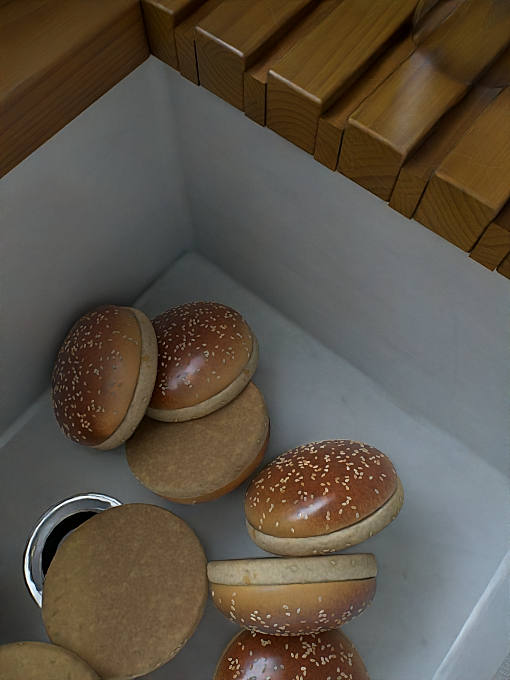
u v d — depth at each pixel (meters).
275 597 0.328
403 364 0.437
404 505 0.457
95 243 0.419
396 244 0.331
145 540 0.406
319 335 0.501
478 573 0.438
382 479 0.370
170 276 0.538
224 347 0.426
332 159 0.302
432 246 0.311
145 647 0.364
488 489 0.463
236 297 0.530
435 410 0.460
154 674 0.409
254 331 0.517
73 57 0.294
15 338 0.409
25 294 0.388
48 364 0.467
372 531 0.356
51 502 0.456
